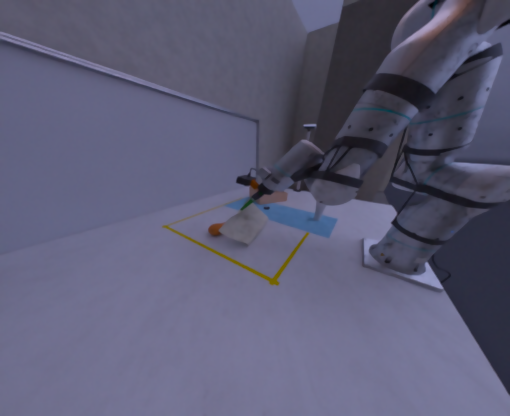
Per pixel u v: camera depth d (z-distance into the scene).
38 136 0.455
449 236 0.373
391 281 0.429
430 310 0.352
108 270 0.425
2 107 0.397
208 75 0.853
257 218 0.643
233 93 1.028
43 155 0.473
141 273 0.420
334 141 0.299
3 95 0.393
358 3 1.059
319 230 0.692
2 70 0.382
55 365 0.241
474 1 0.162
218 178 1.130
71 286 0.374
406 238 0.419
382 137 0.248
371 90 0.235
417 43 0.189
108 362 0.246
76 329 0.288
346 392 0.226
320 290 0.391
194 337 0.284
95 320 0.304
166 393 0.218
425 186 0.367
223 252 0.519
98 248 0.513
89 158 0.556
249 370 0.244
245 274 0.432
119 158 0.625
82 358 0.250
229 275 0.426
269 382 0.232
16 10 0.398
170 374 0.236
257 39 1.035
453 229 0.358
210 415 0.202
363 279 0.431
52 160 0.490
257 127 1.301
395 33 0.265
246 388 0.226
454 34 0.174
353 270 0.463
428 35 0.183
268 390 0.225
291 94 1.624
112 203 0.656
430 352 0.276
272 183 0.432
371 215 0.890
